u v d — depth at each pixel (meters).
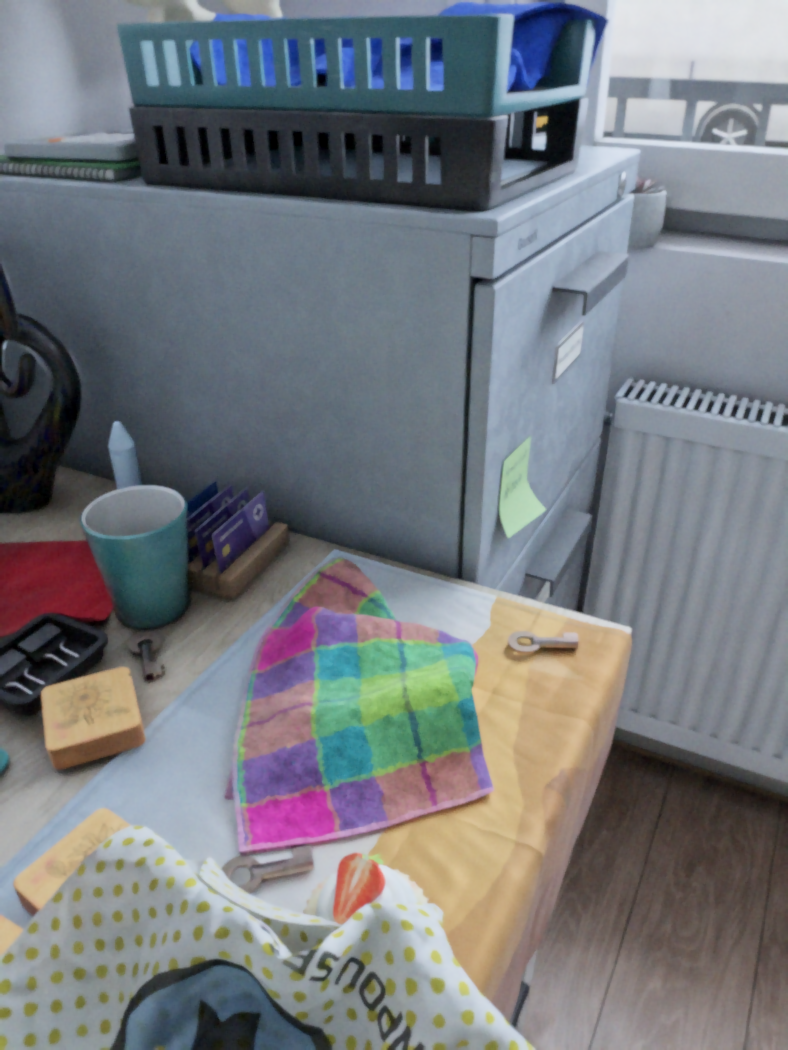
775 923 1.236
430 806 0.525
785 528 1.099
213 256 0.716
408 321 0.657
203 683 0.634
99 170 0.753
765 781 1.438
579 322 0.867
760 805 1.429
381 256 0.641
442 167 0.599
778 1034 1.094
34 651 0.646
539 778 0.548
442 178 0.603
